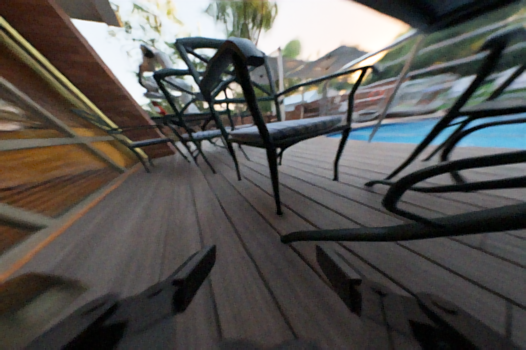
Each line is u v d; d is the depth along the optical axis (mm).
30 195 1348
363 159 973
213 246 90
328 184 714
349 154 1121
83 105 1740
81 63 1514
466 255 317
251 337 245
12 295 352
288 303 283
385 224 430
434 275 291
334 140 1716
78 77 1554
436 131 439
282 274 337
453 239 359
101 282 385
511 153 112
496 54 317
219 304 298
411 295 269
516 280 265
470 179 582
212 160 1650
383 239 252
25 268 473
